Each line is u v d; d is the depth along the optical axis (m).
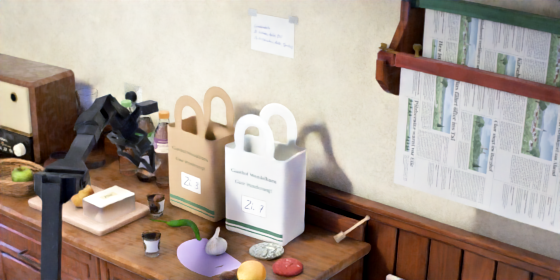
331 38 2.426
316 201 2.629
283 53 2.541
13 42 3.284
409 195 2.444
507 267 2.308
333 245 2.499
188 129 2.690
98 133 2.176
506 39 2.010
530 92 1.910
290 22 2.489
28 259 2.660
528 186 1.995
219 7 2.628
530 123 1.941
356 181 2.538
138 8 2.831
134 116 2.323
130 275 2.443
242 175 2.476
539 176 1.970
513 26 1.988
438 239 2.397
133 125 2.313
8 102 2.885
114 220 2.580
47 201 1.986
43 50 3.191
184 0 2.701
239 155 2.457
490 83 1.961
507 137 1.987
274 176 2.417
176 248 2.472
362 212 2.523
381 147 2.448
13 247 2.775
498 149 2.011
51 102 2.903
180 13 2.729
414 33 2.165
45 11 3.114
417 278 2.498
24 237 2.709
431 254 2.443
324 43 2.446
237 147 2.451
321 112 2.532
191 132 2.706
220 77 2.718
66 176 1.976
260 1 2.529
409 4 2.109
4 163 2.879
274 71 2.584
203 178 2.586
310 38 2.468
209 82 2.752
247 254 2.447
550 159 1.940
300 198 2.503
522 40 1.987
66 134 2.997
